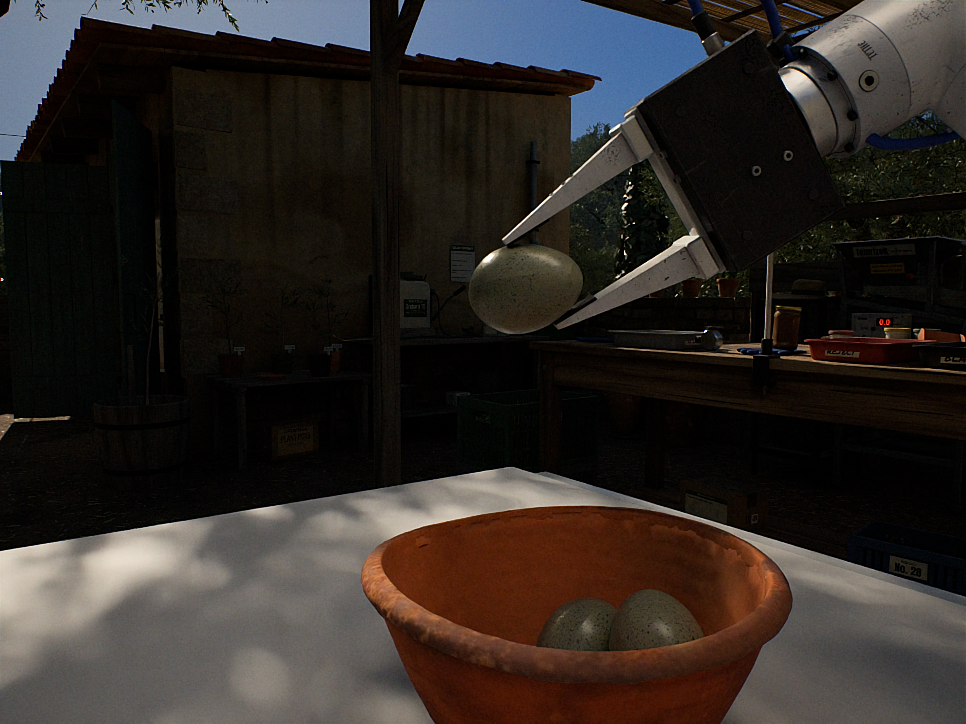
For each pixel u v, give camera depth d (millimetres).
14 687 499
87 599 647
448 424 5847
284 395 4987
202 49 4410
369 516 902
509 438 2852
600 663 312
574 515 542
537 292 441
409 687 502
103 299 6013
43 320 5879
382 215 2921
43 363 5905
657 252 27213
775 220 441
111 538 814
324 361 4531
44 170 5794
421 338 5120
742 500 2342
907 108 431
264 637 576
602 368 2335
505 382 5719
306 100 4927
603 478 4072
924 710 477
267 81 4751
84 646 559
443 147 5630
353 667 529
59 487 3812
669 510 946
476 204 5864
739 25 4513
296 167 4918
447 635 332
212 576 703
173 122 4421
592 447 3163
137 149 4381
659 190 10710
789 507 3513
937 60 416
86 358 6007
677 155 431
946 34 412
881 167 14301
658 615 419
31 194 5776
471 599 505
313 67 4852
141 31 4090
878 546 1926
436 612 477
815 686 506
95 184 5922
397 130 2934
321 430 5180
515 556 532
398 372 3020
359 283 5271
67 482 3916
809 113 426
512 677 324
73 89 4869
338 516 902
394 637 384
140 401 4091
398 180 2954
